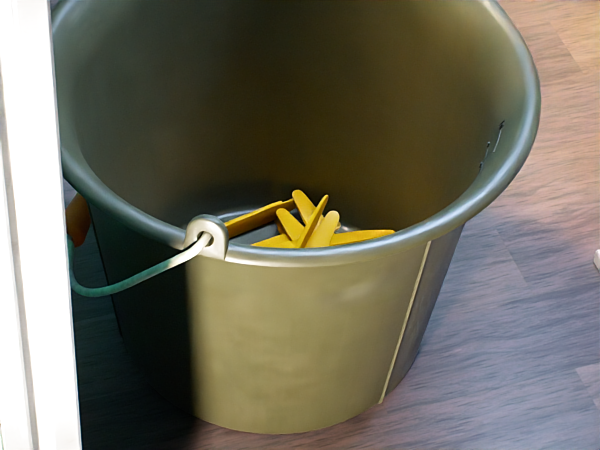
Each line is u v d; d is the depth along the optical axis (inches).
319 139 51.00
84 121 45.11
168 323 43.99
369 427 47.39
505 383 48.66
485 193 40.60
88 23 45.03
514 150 41.63
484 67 45.05
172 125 49.56
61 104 42.83
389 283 42.34
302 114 50.59
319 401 45.77
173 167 50.45
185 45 48.26
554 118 56.31
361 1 47.76
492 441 47.26
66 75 43.77
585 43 58.97
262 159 51.64
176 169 50.58
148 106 48.47
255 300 41.69
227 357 44.01
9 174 29.49
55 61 43.50
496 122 43.65
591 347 49.71
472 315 50.34
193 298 42.37
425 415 47.76
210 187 51.75
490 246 52.26
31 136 28.55
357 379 45.61
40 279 31.05
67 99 43.40
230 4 48.08
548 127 56.00
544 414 47.97
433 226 39.79
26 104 28.03
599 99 57.05
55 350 32.55
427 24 46.80
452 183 47.36
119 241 42.84
